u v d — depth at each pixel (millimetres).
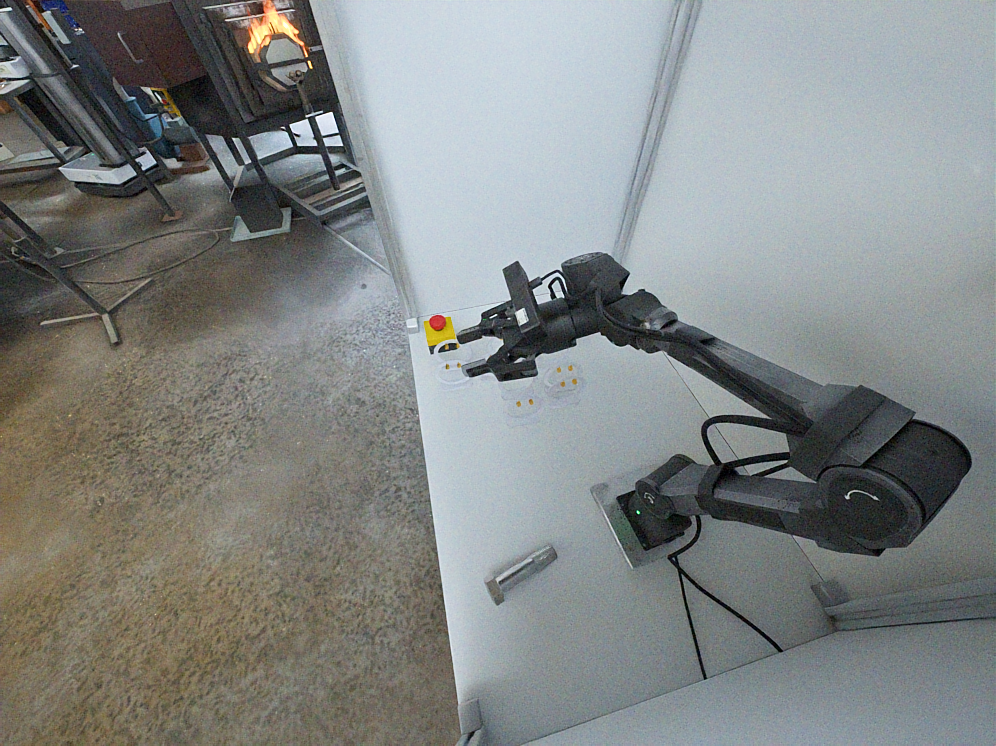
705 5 583
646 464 717
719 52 576
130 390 1971
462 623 563
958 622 392
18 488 1640
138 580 1402
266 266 2642
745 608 567
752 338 628
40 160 3441
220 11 2261
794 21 463
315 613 1325
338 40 520
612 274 464
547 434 762
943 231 370
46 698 1190
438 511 669
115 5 1961
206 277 2577
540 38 598
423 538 1478
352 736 1124
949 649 323
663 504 512
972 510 391
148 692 1196
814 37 445
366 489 1608
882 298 433
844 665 376
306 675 1217
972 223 349
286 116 2886
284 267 2628
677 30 611
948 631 373
